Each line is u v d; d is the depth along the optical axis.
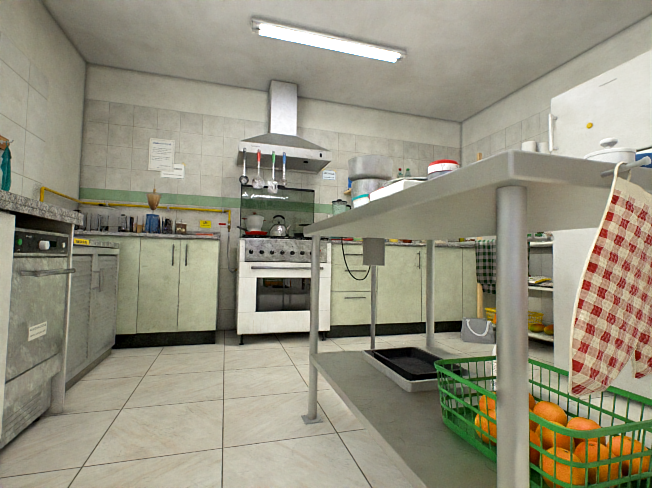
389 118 3.902
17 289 1.169
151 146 3.160
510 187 0.473
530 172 0.437
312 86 3.377
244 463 1.170
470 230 1.159
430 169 0.702
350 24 2.474
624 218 0.433
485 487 0.635
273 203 3.469
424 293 3.270
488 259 1.448
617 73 1.839
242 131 3.409
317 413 1.547
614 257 0.424
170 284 2.630
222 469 1.134
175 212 3.200
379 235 1.483
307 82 3.302
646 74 1.710
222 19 2.448
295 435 1.361
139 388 1.809
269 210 3.455
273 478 1.093
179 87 3.262
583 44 2.647
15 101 2.046
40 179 2.347
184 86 3.276
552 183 0.454
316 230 1.345
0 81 1.907
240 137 3.401
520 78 3.154
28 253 1.227
